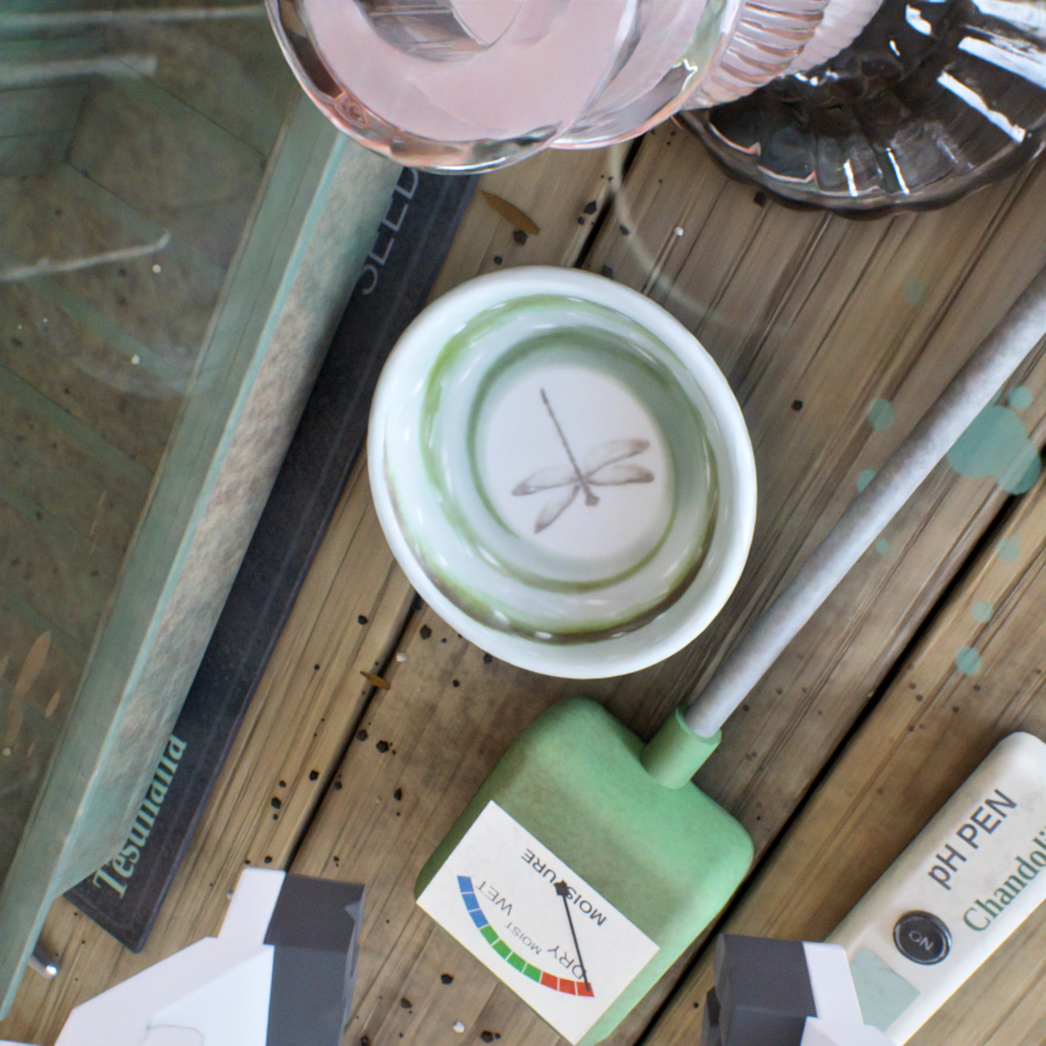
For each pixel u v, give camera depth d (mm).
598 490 378
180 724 468
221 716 460
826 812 387
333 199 356
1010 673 356
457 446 390
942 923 363
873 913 371
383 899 458
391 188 377
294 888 190
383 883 456
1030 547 346
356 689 440
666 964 383
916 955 367
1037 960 374
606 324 361
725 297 360
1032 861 350
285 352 380
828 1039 176
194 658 444
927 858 361
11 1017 547
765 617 366
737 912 407
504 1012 450
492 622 389
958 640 360
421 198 383
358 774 448
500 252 382
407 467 390
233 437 383
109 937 514
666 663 394
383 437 383
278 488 427
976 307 337
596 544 382
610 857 377
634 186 362
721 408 342
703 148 353
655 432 367
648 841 373
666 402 362
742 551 350
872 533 349
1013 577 350
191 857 487
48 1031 540
